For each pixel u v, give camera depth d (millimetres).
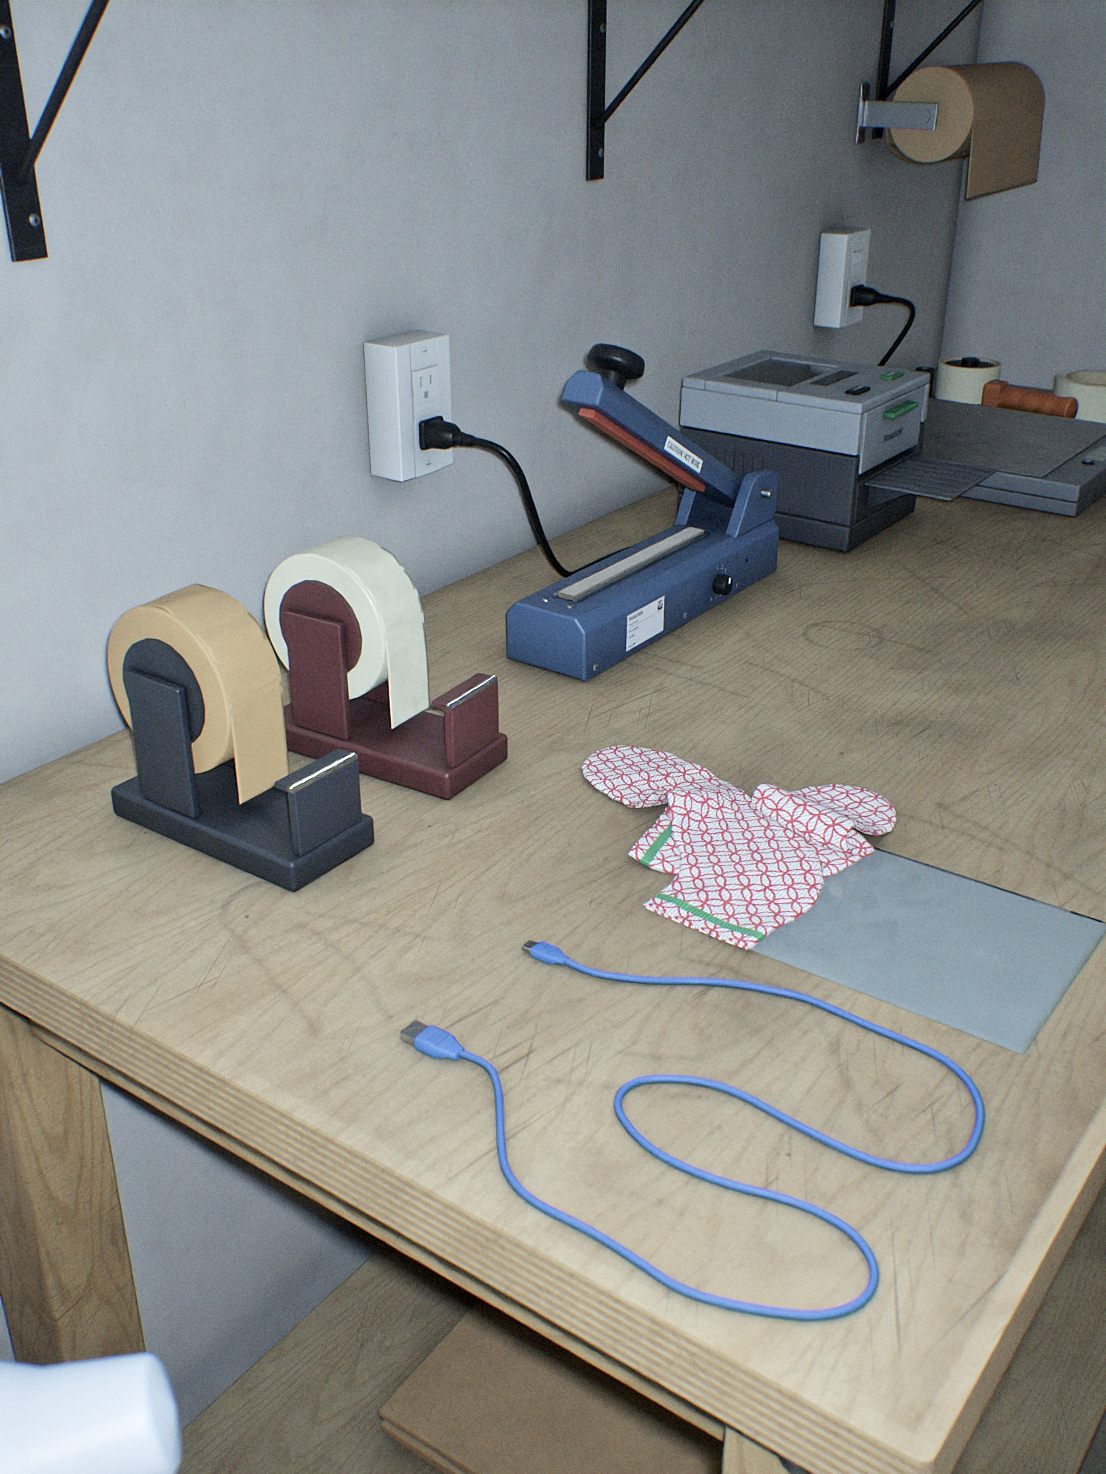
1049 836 957
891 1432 555
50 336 974
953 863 926
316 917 868
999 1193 667
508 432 1415
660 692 1158
